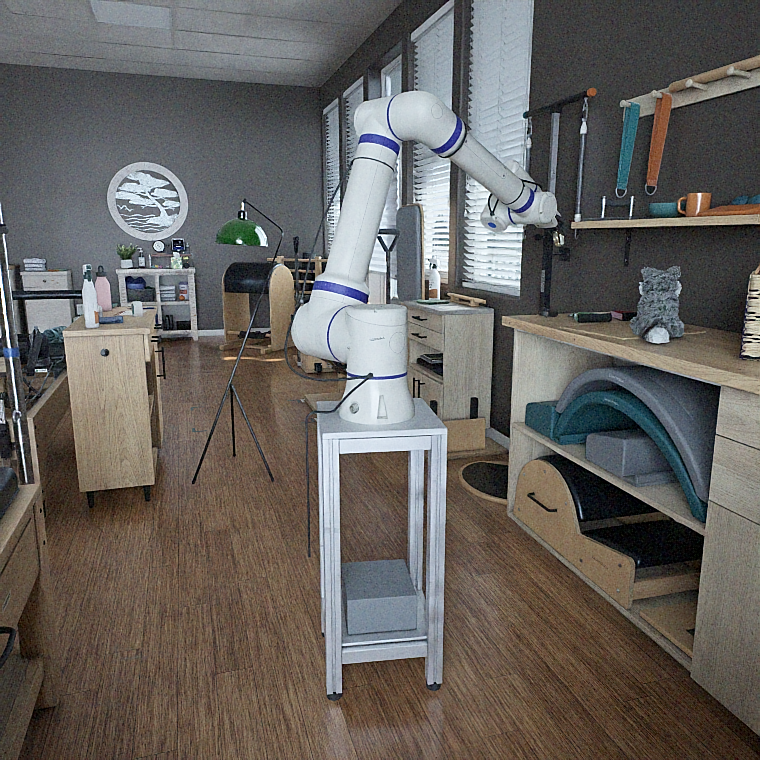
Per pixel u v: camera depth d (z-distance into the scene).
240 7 5.088
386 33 5.324
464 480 3.200
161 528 2.727
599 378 2.110
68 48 6.262
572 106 2.935
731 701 1.616
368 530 2.705
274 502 2.989
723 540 1.602
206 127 7.481
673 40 2.339
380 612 1.747
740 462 1.537
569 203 2.999
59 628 2.043
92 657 1.903
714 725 1.648
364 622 1.746
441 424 1.638
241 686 1.777
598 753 1.555
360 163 1.796
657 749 1.569
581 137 2.713
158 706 1.706
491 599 2.196
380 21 5.383
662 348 1.828
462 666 1.858
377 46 5.570
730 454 1.564
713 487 1.621
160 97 7.286
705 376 1.589
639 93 2.518
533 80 3.234
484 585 2.283
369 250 1.806
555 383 2.662
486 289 3.978
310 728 1.627
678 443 1.788
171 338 7.745
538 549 2.546
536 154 3.246
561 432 2.360
